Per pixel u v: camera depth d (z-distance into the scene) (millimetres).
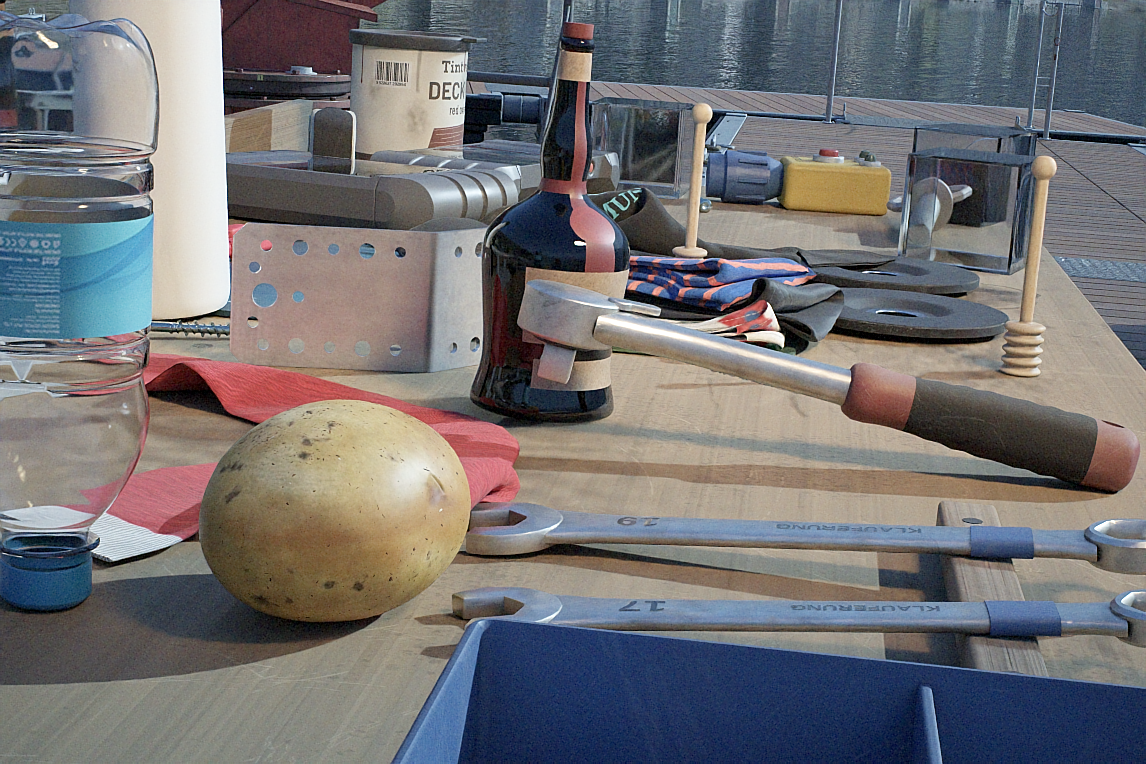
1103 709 415
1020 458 752
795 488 733
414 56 1600
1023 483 764
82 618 543
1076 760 418
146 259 530
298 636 540
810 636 569
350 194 1279
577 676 429
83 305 513
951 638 575
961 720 419
